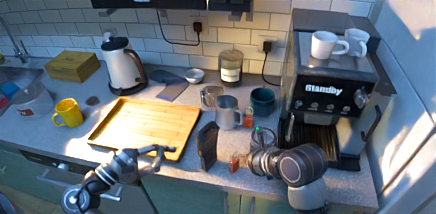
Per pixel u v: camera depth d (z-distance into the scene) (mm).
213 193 851
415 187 548
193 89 1069
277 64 1092
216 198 875
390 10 736
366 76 524
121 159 561
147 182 900
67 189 506
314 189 434
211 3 587
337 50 606
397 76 670
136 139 849
